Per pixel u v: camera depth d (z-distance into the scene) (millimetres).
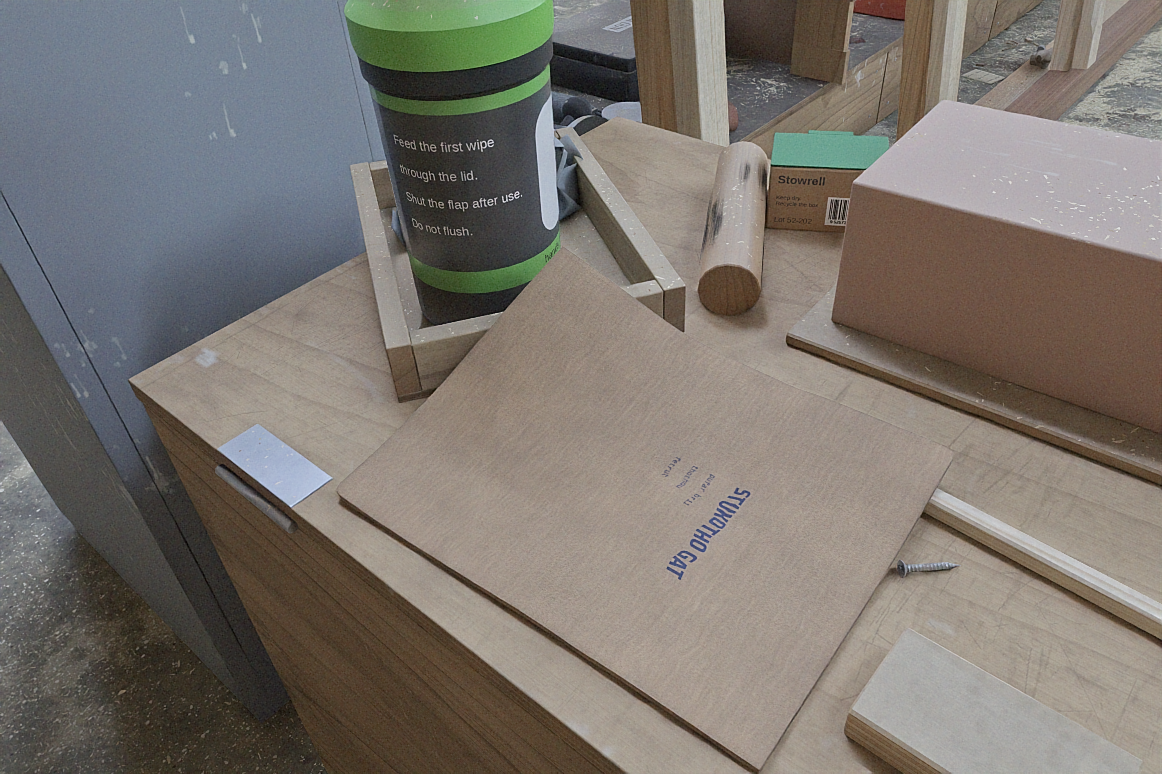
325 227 850
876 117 2205
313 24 758
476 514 487
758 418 520
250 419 569
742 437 514
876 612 429
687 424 524
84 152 657
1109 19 2630
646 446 516
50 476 1153
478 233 553
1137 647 406
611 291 569
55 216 659
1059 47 2317
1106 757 348
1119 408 505
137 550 965
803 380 567
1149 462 483
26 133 623
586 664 416
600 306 565
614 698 402
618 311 565
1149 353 477
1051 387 524
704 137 1092
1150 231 469
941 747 354
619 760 379
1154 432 500
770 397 528
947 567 445
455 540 474
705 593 438
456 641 432
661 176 800
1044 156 543
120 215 696
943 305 539
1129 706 384
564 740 404
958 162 543
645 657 411
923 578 443
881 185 526
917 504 463
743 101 1854
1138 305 467
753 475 495
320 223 844
